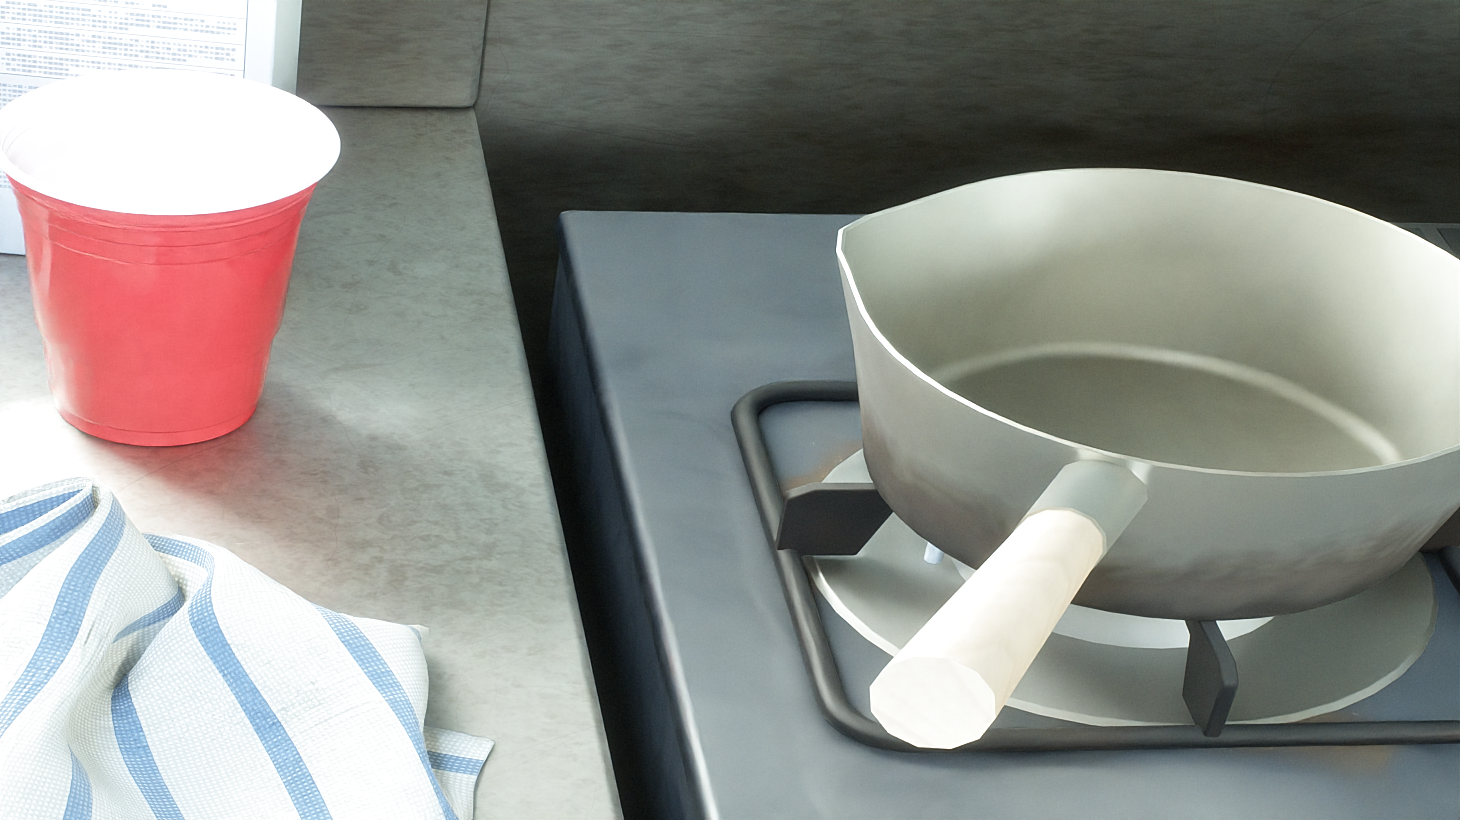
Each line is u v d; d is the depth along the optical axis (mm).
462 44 1196
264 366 1008
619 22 1205
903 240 976
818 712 920
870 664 942
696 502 1006
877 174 1269
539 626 943
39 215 942
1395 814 904
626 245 1141
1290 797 906
